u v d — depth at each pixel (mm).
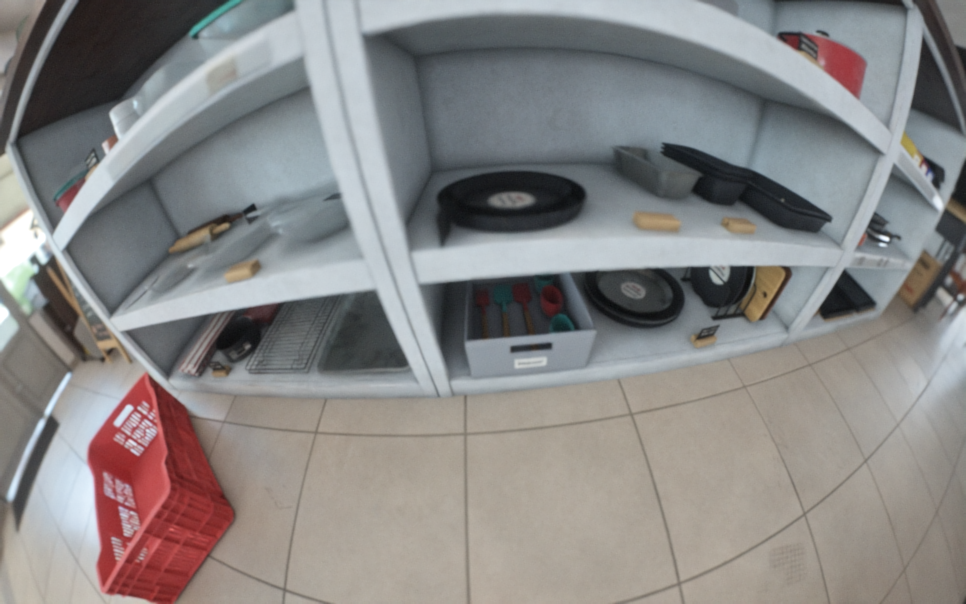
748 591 247
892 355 482
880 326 611
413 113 524
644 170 540
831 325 623
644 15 173
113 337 693
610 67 542
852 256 391
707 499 419
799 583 202
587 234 400
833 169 361
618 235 395
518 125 671
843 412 435
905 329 540
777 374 597
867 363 512
